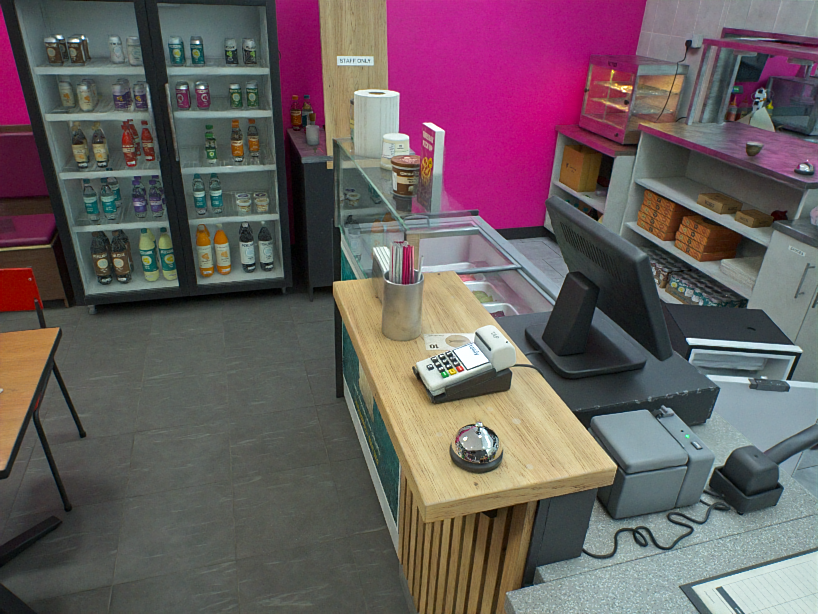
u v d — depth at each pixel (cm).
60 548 213.7
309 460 257.1
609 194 401.3
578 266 147.7
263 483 244.5
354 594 202.2
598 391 133.3
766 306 288.2
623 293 129.0
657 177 401.1
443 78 411.8
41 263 345.8
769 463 115.8
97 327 345.1
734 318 263.4
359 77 329.6
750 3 345.5
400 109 413.4
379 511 234.0
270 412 284.3
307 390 300.4
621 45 437.2
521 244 479.7
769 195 344.5
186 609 195.1
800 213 282.8
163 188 327.9
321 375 312.1
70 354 320.2
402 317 123.0
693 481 114.8
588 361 139.0
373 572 209.9
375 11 321.6
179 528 223.3
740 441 137.2
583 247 136.8
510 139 447.1
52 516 222.7
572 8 414.4
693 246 359.6
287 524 226.8
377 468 226.8
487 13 399.9
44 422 272.0
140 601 197.0
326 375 312.3
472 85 419.8
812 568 106.9
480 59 412.9
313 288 398.5
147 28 290.9
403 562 191.3
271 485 243.8
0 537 216.8
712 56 375.7
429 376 108.5
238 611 195.2
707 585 103.0
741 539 112.6
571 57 430.7
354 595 201.8
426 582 165.9
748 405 226.1
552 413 106.5
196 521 226.4
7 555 205.3
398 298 121.0
